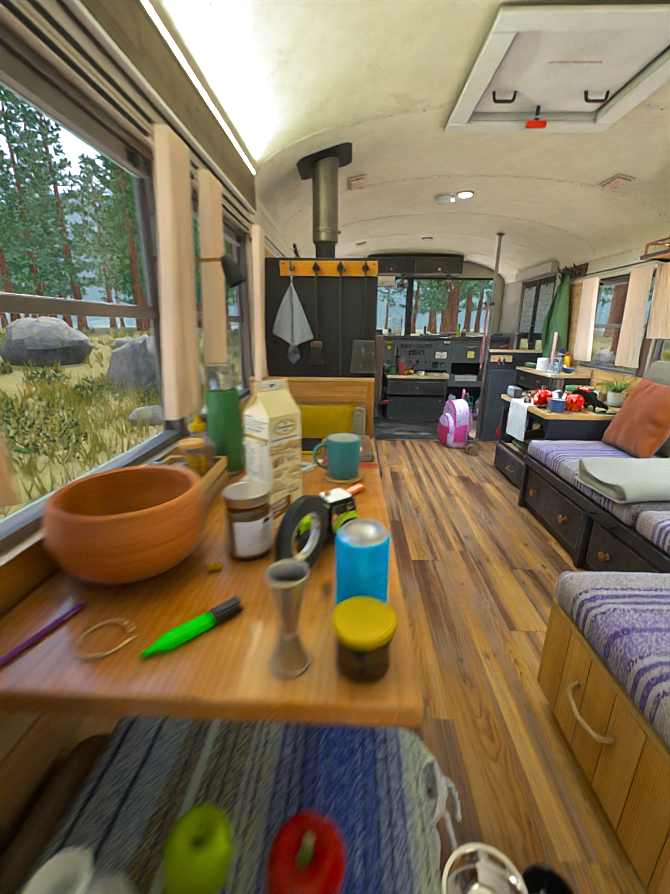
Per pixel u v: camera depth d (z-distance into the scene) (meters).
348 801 0.504
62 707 0.394
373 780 0.534
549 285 3.765
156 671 0.416
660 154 1.810
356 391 1.675
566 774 0.998
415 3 1.009
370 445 1.161
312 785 0.521
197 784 0.520
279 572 0.415
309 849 0.381
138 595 0.533
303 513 0.554
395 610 0.509
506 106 1.548
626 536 1.520
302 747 0.571
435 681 1.257
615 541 1.611
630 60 1.276
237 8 0.886
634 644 0.816
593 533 1.757
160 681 0.404
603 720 0.880
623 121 1.615
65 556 0.485
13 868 0.452
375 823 0.486
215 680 0.406
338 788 0.518
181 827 0.419
